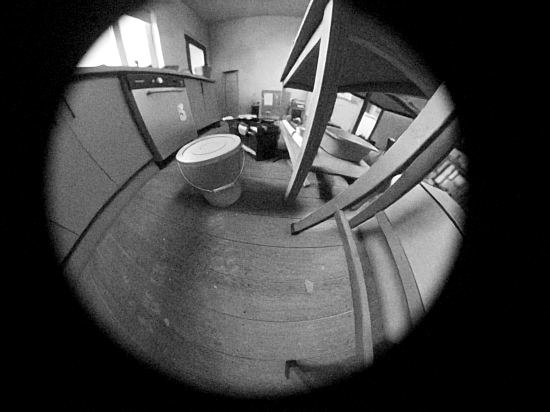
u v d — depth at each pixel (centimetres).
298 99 191.8
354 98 290.1
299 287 23.6
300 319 15.5
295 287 23.7
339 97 132.8
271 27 76.5
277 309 18.9
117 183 34.3
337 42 6.1
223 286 24.2
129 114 32.6
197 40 77.1
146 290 16.0
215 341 10.1
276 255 32.7
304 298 20.5
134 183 49.7
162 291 18.1
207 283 24.2
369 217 21.3
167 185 59.2
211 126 177.9
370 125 105.0
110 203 30.6
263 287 24.5
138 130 43.3
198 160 25.9
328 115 17.8
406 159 5.9
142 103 34.3
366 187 13.0
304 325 13.7
